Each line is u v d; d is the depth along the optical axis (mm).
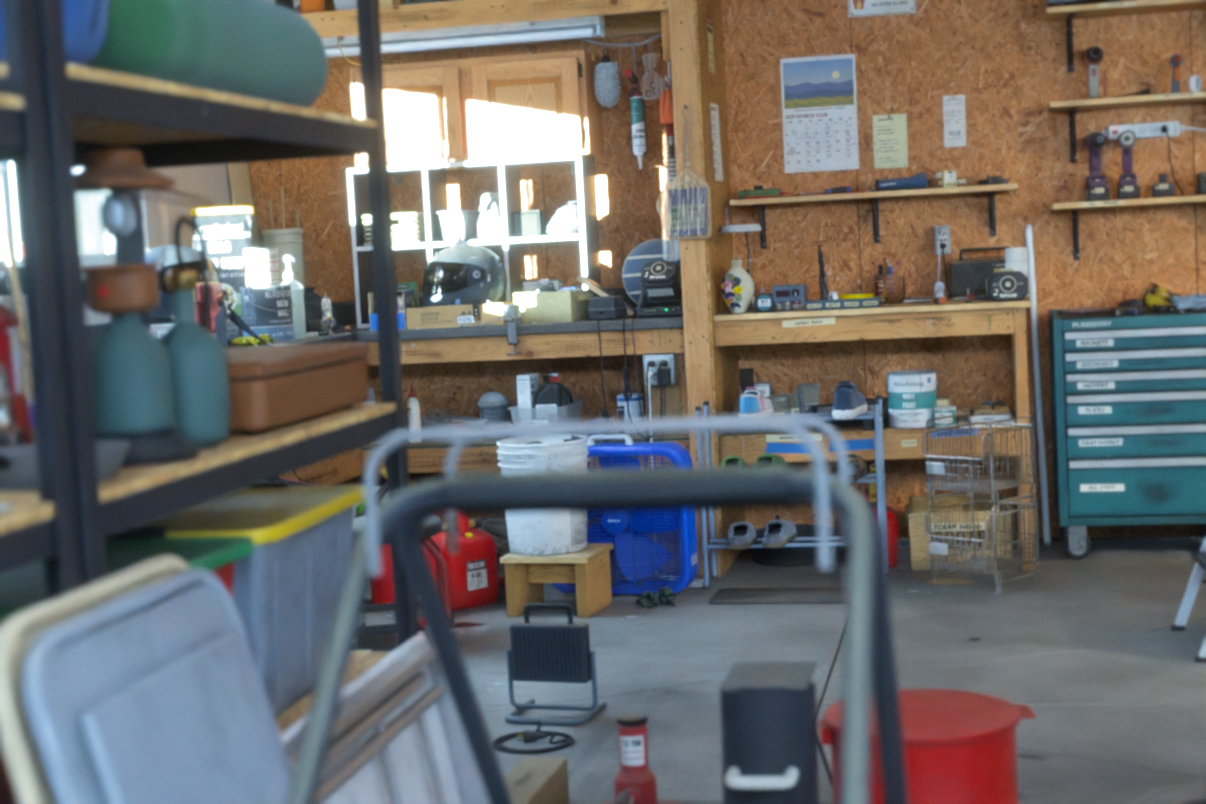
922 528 6449
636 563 6241
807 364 7052
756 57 6983
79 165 2797
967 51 6824
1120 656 5018
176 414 2278
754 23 6972
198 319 5955
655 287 6535
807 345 7045
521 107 6854
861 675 1379
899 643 5322
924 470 6999
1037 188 6818
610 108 7114
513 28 6744
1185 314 6303
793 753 2527
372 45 2858
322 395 2641
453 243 6956
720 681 4978
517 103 6856
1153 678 4758
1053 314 6445
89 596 1821
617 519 6247
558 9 6473
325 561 2716
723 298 6516
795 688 2528
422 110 6933
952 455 6365
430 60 7242
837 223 6979
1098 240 6792
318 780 1411
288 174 7404
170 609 1923
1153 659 4963
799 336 6434
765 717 2526
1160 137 6714
